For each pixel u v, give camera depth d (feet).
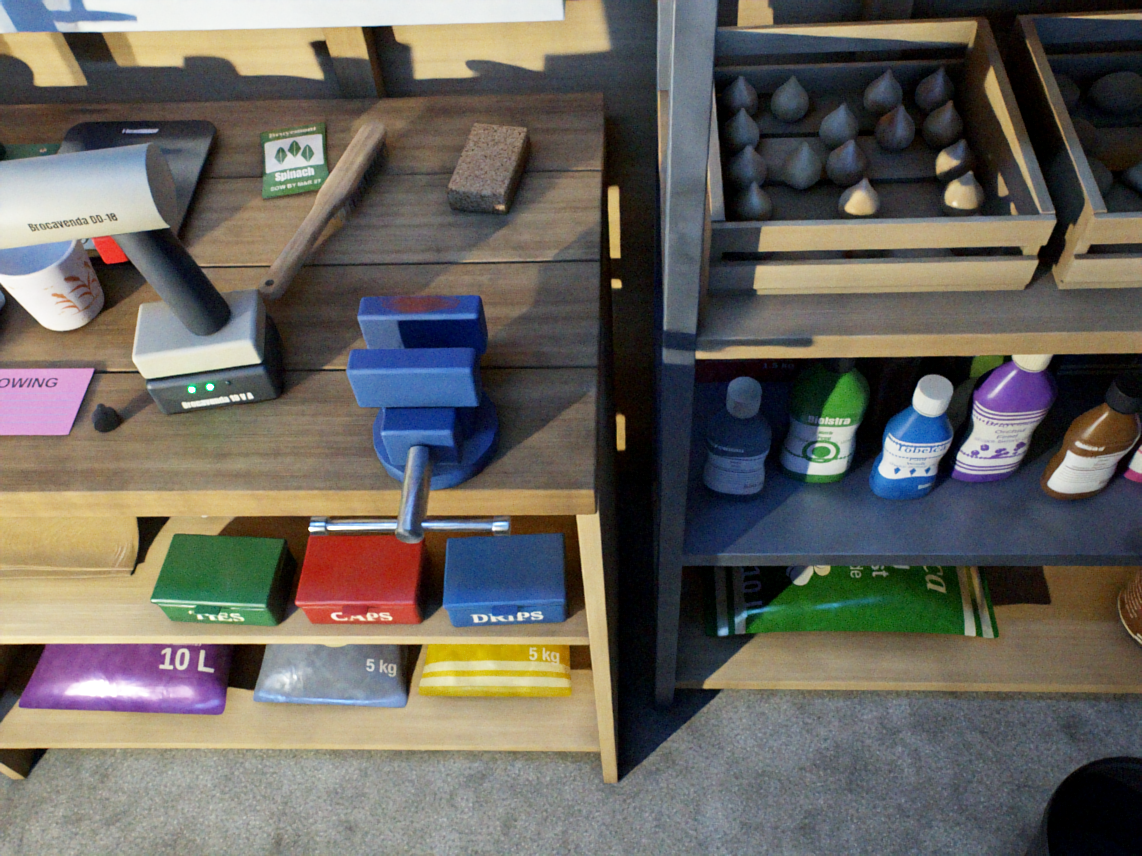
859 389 3.785
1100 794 4.703
